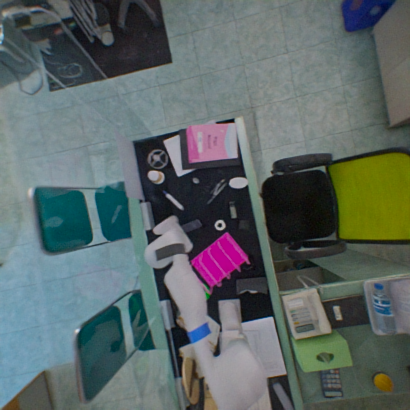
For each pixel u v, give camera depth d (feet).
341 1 5.740
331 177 4.195
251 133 5.897
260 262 3.471
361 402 5.758
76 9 5.384
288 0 5.822
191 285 1.499
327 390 3.431
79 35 6.171
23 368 6.339
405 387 3.410
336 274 4.010
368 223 3.553
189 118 6.003
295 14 5.812
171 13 6.021
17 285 6.343
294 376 3.473
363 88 5.712
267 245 3.489
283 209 4.440
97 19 5.363
